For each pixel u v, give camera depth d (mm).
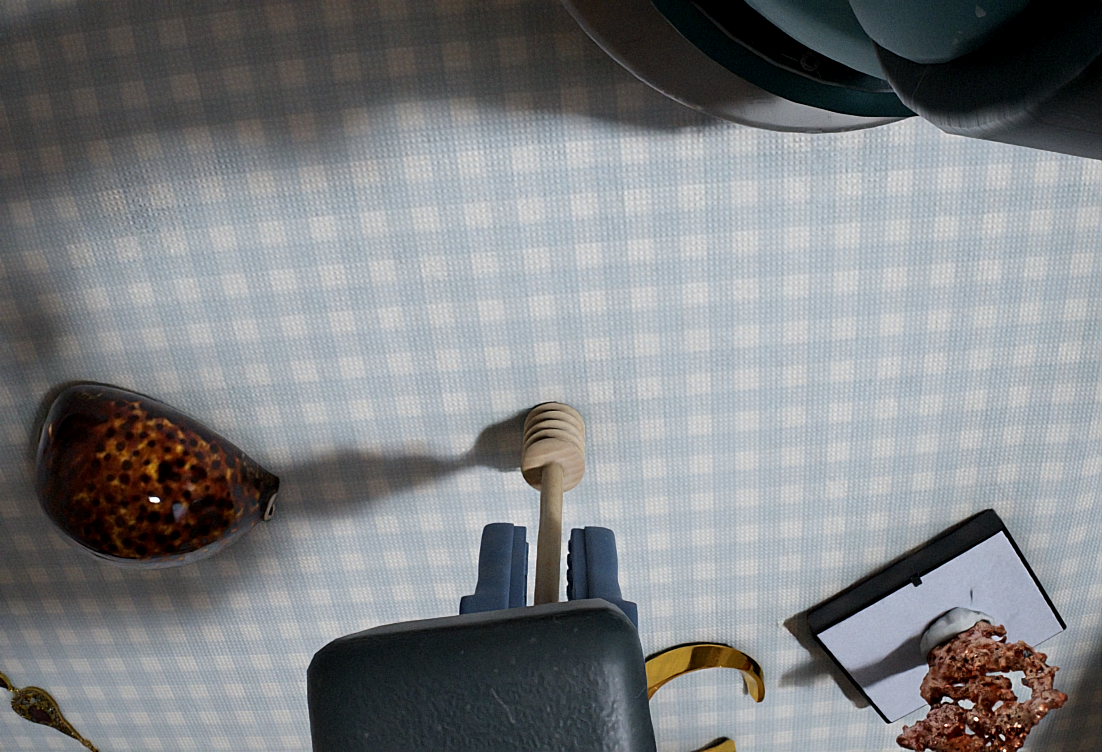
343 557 350
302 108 276
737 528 348
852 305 309
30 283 297
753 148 285
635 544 349
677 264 301
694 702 388
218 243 294
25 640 369
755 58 171
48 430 295
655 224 295
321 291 303
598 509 342
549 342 312
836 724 397
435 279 301
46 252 291
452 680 64
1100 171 290
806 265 302
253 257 297
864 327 313
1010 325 314
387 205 290
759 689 375
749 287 305
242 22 263
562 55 271
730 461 335
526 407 322
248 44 266
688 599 363
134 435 294
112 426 293
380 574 354
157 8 260
